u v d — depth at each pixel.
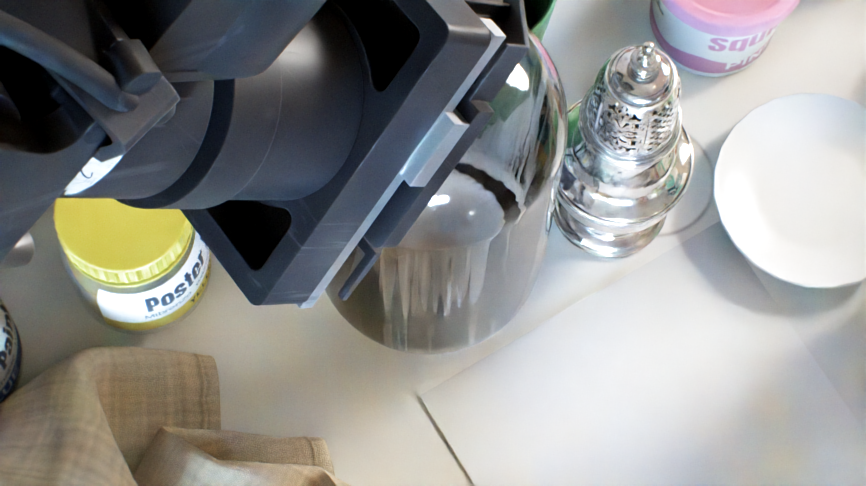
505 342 0.885
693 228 0.903
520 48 0.572
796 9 0.938
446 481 0.865
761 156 0.909
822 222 0.901
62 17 0.450
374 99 0.562
